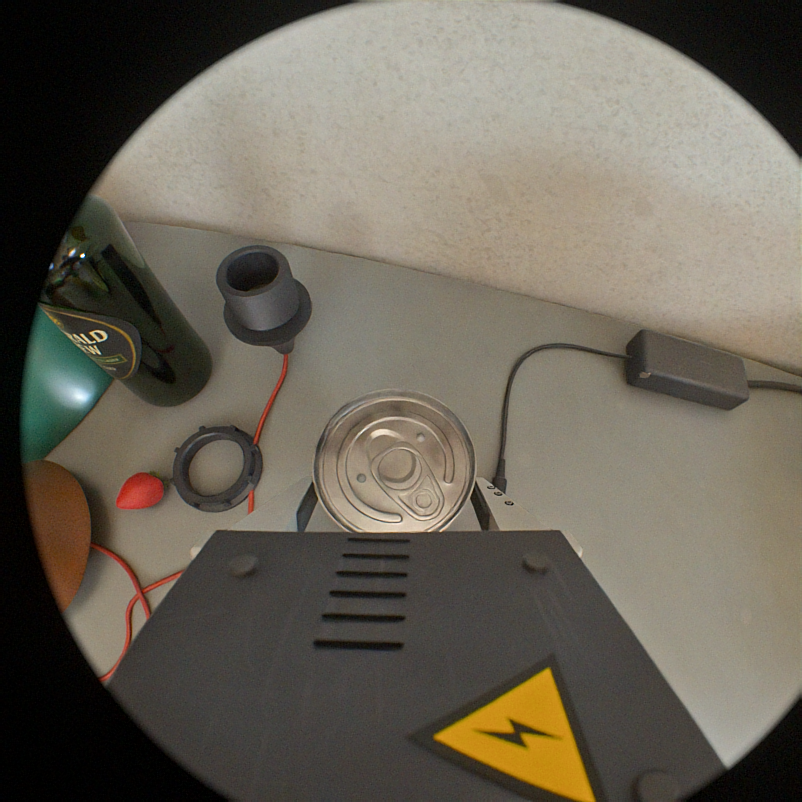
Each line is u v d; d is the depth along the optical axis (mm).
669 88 182
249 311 194
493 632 68
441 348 298
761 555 271
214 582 74
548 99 204
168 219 328
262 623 65
